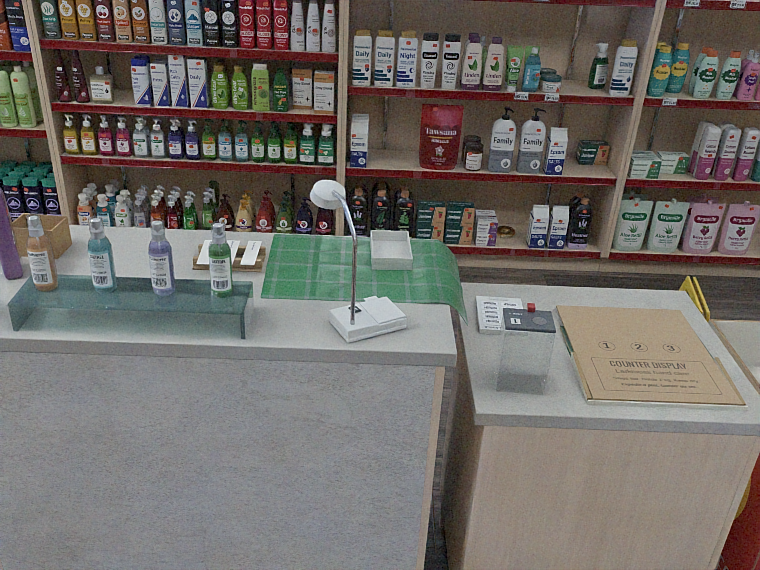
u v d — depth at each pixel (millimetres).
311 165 3370
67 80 3201
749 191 3710
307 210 3552
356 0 3274
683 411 1528
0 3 3037
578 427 1513
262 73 3167
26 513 1634
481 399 1533
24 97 3225
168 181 3691
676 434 1521
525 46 3369
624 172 3354
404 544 1681
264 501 1617
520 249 3551
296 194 3723
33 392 1473
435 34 3093
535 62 3206
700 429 1514
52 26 3078
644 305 1886
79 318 1475
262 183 3695
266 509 1628
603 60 3282
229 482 1590
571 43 3362
